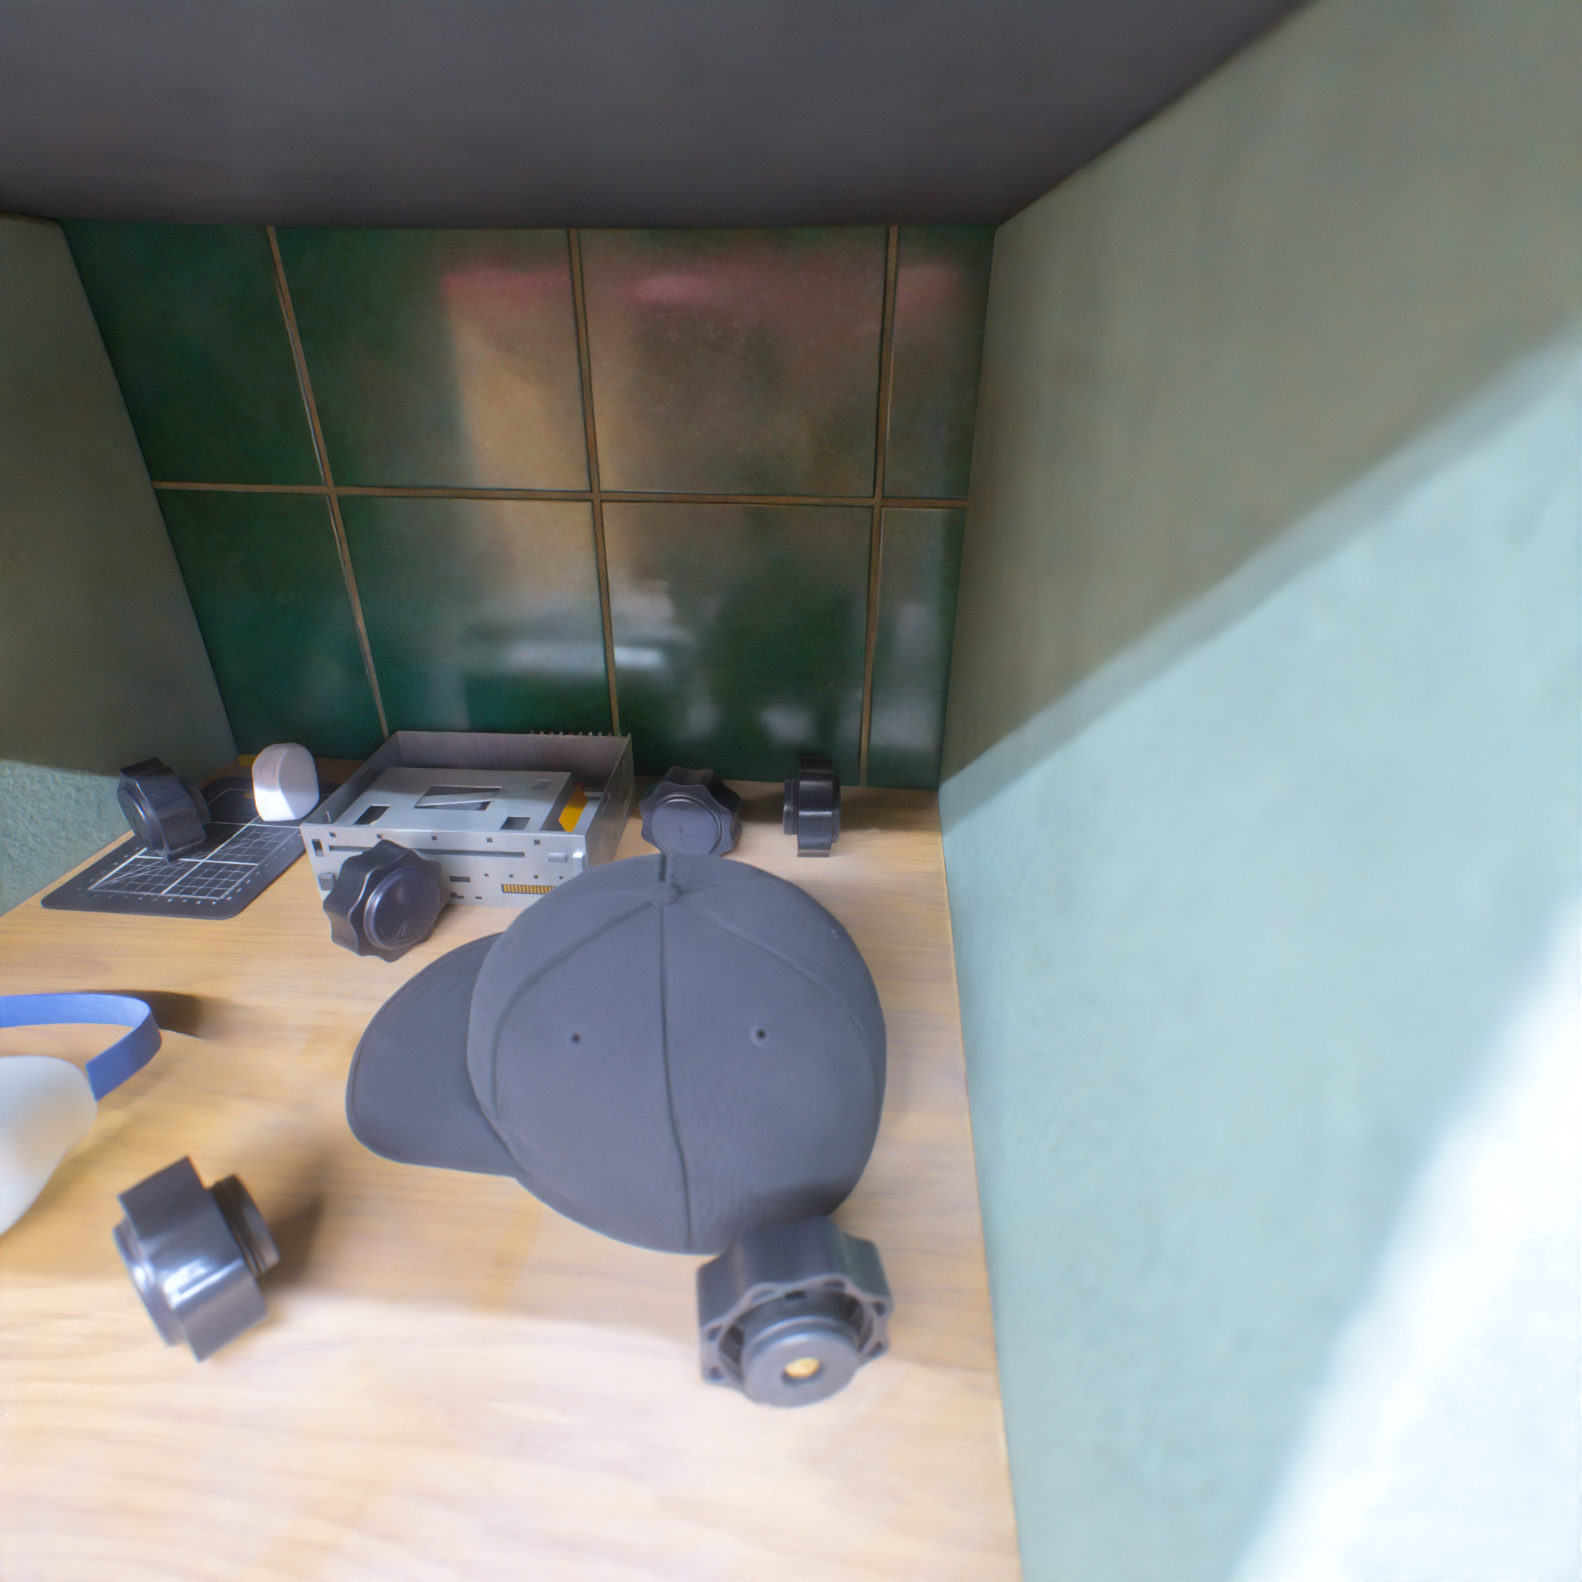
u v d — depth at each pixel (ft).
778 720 2.330
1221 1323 0.473
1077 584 0.889
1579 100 0.285
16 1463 1.009
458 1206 1.270
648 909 1.233
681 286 1.884
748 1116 1.099
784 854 2.090
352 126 0.814
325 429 2.105
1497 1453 0.353
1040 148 0.910
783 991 1.168
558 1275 1.179
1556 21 0.299
